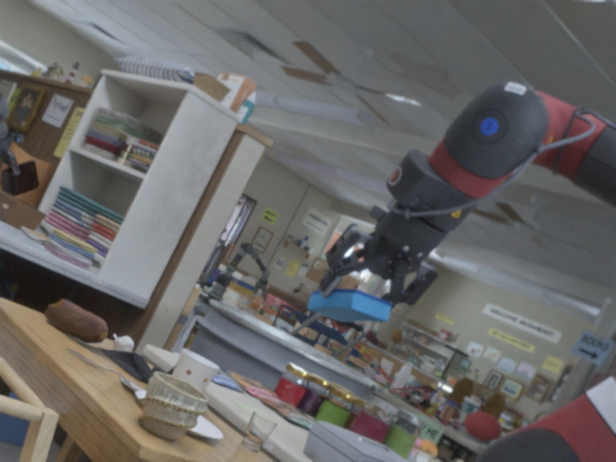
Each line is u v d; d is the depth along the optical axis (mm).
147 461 1135
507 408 12582
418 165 948
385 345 14916
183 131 3013
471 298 13914
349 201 12515
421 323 14571
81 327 1609
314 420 2068
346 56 5883
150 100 3633
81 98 4287
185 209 3146
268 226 12629
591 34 3759
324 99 7368
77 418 1291
